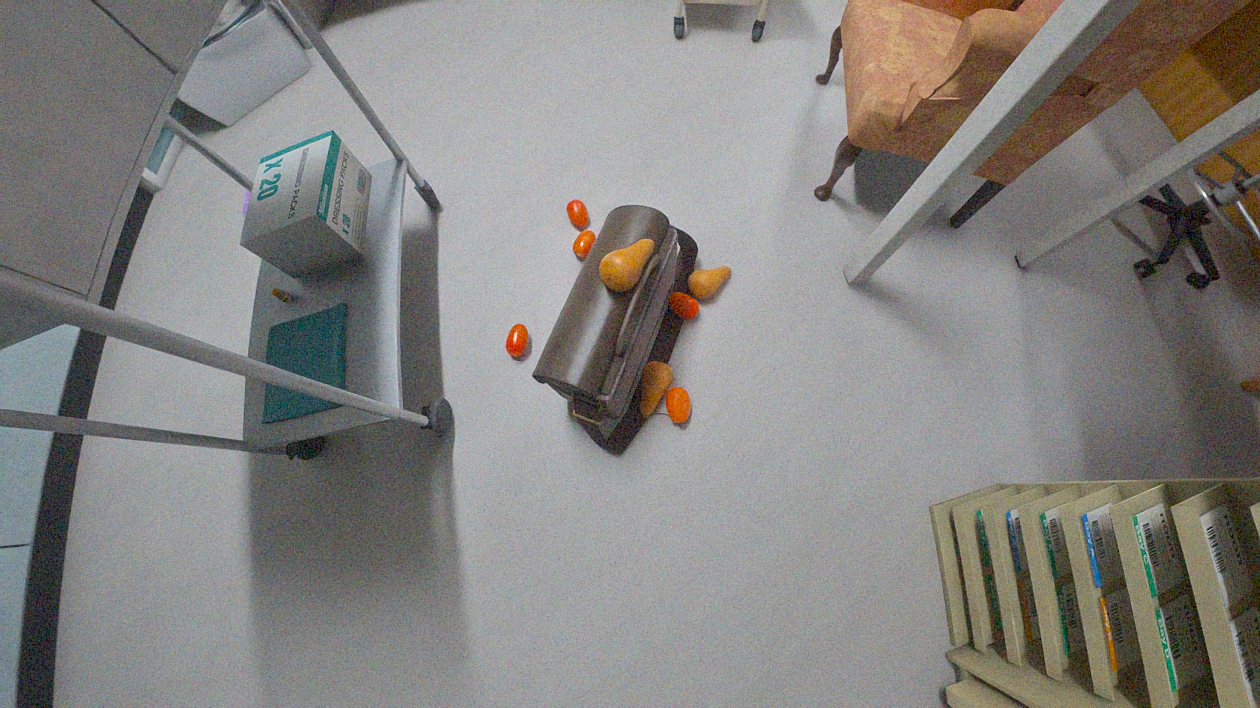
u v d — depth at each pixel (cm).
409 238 103.1
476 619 76.5
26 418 31.1
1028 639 58.5
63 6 19.1
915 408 87.6
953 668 70.2
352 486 84.5
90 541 78.5
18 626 60.8
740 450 86.2
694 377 90.8
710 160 108.0
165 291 102.4
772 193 104.6
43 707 62.4
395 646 74.3
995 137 46.1
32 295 17.1
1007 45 50.2
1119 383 87.6
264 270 77.6
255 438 66.5
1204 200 76.4
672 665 73.7
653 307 76.5
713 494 83.7
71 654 69.0
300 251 69.2
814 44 125.5
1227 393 85.3
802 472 84.5
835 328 93.5
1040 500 59.2
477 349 93.5
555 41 126.7
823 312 94.7
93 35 21.5
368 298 74.4
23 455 69.5
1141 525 41.8
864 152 109.5
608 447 82.2
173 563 77.8
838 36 100.0
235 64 110.0
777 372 90.8
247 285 101.3
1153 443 82.1
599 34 127.2
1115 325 92.7
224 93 114.2
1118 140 116.3
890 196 104.8
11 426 29.8
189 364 94.3
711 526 81.9
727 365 91.4
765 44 124.8
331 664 72.5
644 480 84.8
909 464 84.0
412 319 96.1
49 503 75.9
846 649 73.2
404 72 125.8
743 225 101.7
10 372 68.7
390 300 74.1
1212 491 35.7
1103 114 120.6
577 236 97.4
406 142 114.2
